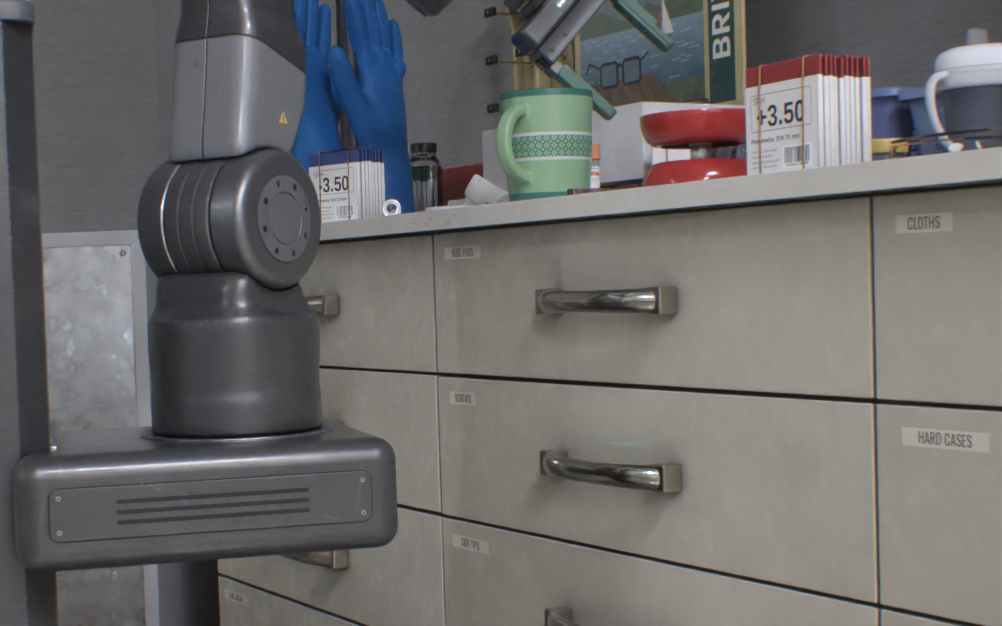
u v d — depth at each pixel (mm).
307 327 1359
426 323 1661
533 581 1512
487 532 1578
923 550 1095
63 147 3820
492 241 1544
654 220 1329
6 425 1265
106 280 2226
